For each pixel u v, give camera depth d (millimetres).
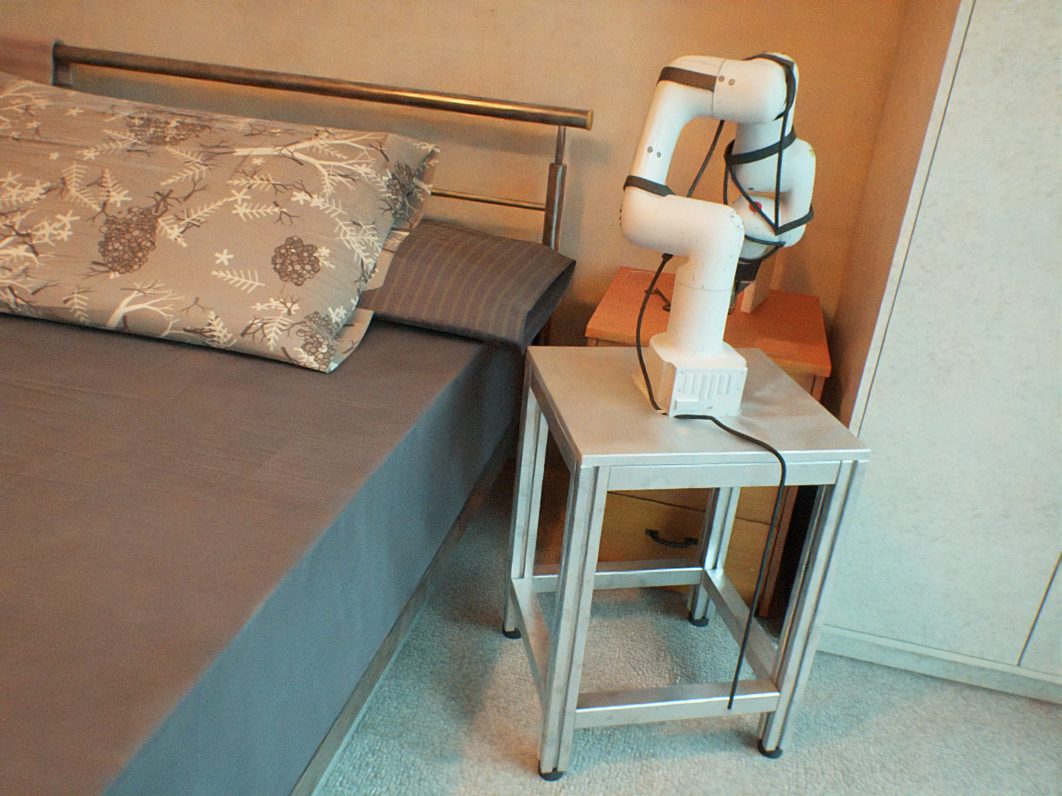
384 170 1657
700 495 1711
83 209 1516
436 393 1349
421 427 1287
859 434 1495
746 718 1524
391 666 1560
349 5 1955
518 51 1909
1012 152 1281
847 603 1623
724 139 1881
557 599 1254
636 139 1922
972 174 1304
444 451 1434
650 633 1703
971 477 1479
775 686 1410
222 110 2119
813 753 1466
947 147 1299
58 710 735
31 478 1043
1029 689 1630
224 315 1382
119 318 1399
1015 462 1452
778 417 1286
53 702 742
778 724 1413
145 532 967
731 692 1317
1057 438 1422
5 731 711
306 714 1022
